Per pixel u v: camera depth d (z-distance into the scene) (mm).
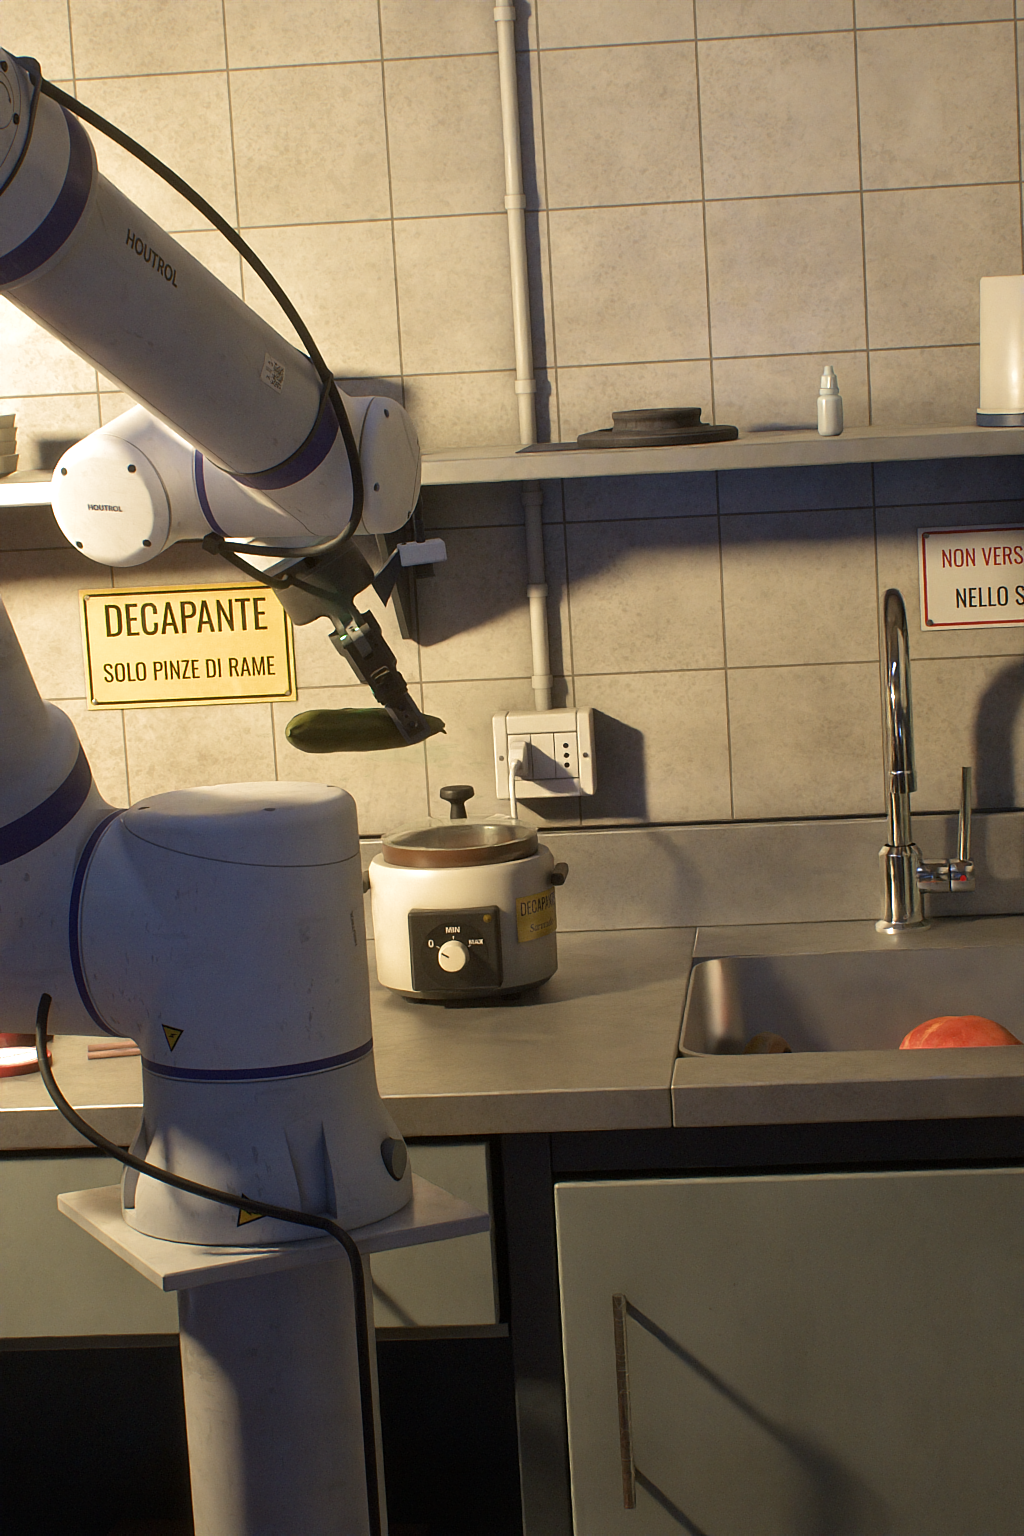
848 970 3031
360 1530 2222
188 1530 3006
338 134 3115
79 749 2190
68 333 2044
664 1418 2614
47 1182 2620
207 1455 2211
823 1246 2581
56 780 2154
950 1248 2573
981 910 3160
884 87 3066
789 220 3092
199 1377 2204
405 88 3103
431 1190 2242
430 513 3165
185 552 3191
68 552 3201
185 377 2120
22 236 1908
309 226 3131
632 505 3147
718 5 3066
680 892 3182
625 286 3115
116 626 3206
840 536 3135
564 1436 2635
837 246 3092
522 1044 2730
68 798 2167
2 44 3128
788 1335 2595
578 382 3133
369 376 3149
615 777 3191
